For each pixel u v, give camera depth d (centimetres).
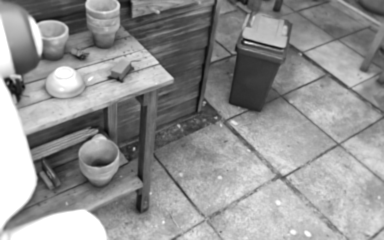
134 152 212.2
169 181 201.5
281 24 227.1
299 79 277.4
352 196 209.4
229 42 299.2
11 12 56.7
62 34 134.4
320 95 267.4
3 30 55.2
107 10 140.2
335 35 326.2
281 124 242.2
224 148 222.1
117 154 155.1
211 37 200.6
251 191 204.0
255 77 228.8
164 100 213.0
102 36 137.9
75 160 170.7
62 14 144.8
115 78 131.3
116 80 131.4
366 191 213.1
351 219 198.9
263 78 227.8
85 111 120.6
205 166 211.2
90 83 128.7
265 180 209.6
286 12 343.6
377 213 203.6
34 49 58.2
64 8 144.0
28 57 57.9
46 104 119.5
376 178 220.7
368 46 320.3
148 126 147.3
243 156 219.7
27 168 54.3
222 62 279.9
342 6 294.2
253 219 191.7
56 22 133.2
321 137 238.5
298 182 211.5
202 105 245.6
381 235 194.5
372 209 205.0
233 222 189.1
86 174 153.1
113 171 155.1
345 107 261.7
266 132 235.6
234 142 226.4
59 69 123.3
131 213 185.6
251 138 230.5
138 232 179.2
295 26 328.2
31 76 127.5
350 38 325.7
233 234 184.6
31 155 165.0
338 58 302.1
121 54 141.9
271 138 232.6
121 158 174.7
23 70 59.3
